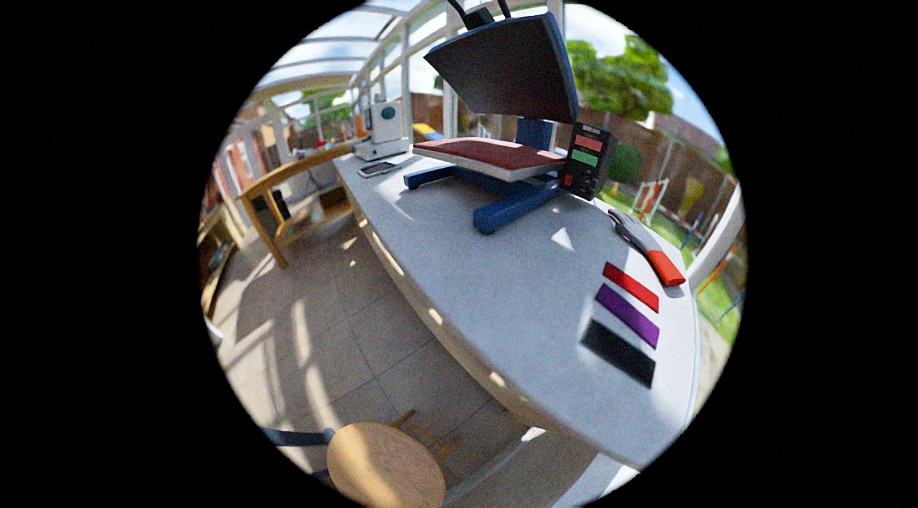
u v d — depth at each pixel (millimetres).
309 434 262
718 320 611
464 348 673
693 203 2021
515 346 152
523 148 343
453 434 532
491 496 188
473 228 292
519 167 228
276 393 413
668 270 198
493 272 222
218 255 750
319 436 300
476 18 120
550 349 148
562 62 144
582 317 173
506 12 102
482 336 160
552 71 164
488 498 182
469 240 268
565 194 440
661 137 2041
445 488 156
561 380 124
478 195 391
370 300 1050
